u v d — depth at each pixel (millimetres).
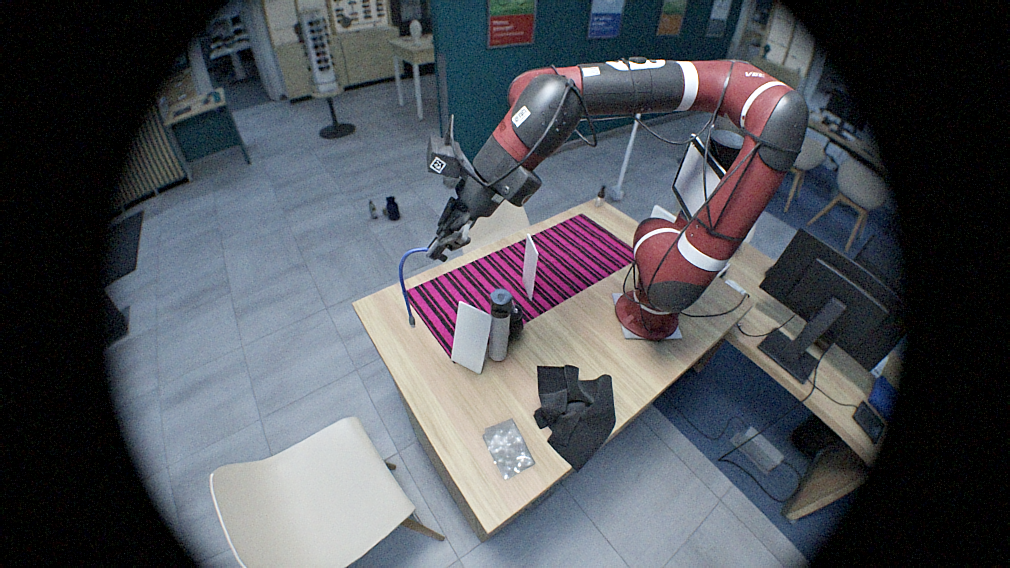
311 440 1154
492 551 1503
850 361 1351
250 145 4193
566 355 1063
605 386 945
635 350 1083
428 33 5707
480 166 522
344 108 5013
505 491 803
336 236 2955
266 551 836
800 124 488
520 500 791
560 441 880
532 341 1093
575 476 1739
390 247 2877
